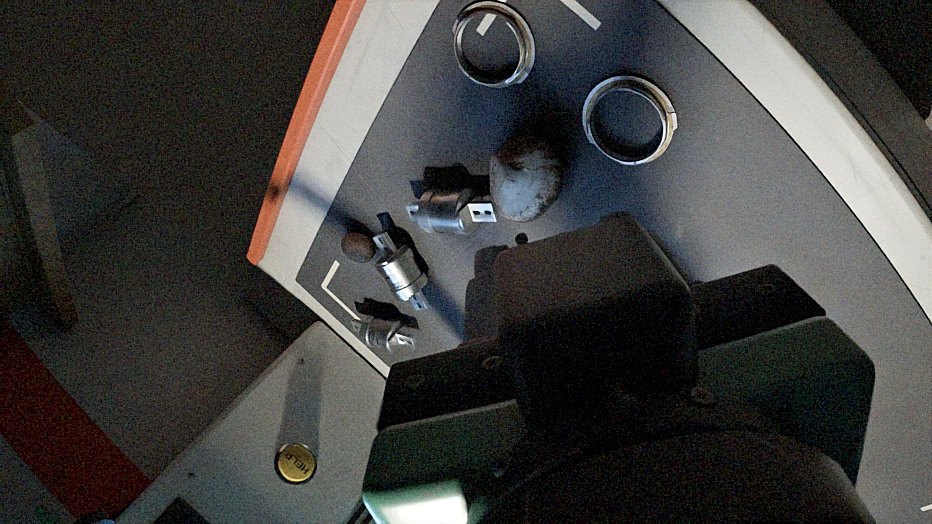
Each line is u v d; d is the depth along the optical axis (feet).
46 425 1.459
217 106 2.372
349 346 1.795
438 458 0.249
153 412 1.659
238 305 1.988
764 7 0.735
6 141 0.893
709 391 0.202
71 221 1.735
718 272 0.942
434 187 1.184
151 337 1.770
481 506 0.218
